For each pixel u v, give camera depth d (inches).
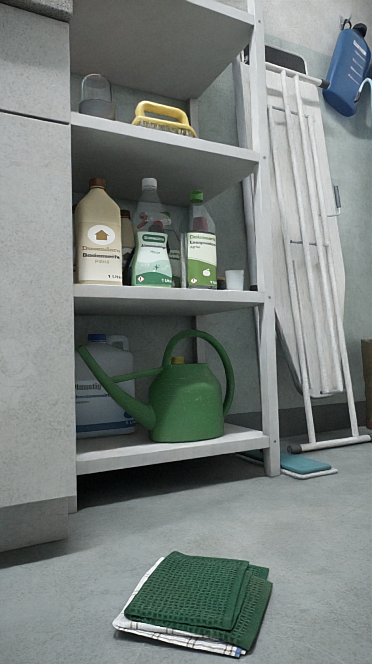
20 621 21.18
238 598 21.47
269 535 30.25
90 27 45.96
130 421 47.86
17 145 27.76
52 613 21.76
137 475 46.17
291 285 58.05
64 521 30.63
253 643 19.11
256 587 22.87
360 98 75.41
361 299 73.00
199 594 21.59
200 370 44.19
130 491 40.83
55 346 28.13
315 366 59.05
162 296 40.06
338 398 69.65
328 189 66.35
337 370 57.61
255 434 45.49
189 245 44.29
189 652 18.65
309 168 62.09
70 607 22.24
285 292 59.12
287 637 19.45
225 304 45.61
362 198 74.35
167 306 45.99
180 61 51.71
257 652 18.54
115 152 42.59
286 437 64.11
